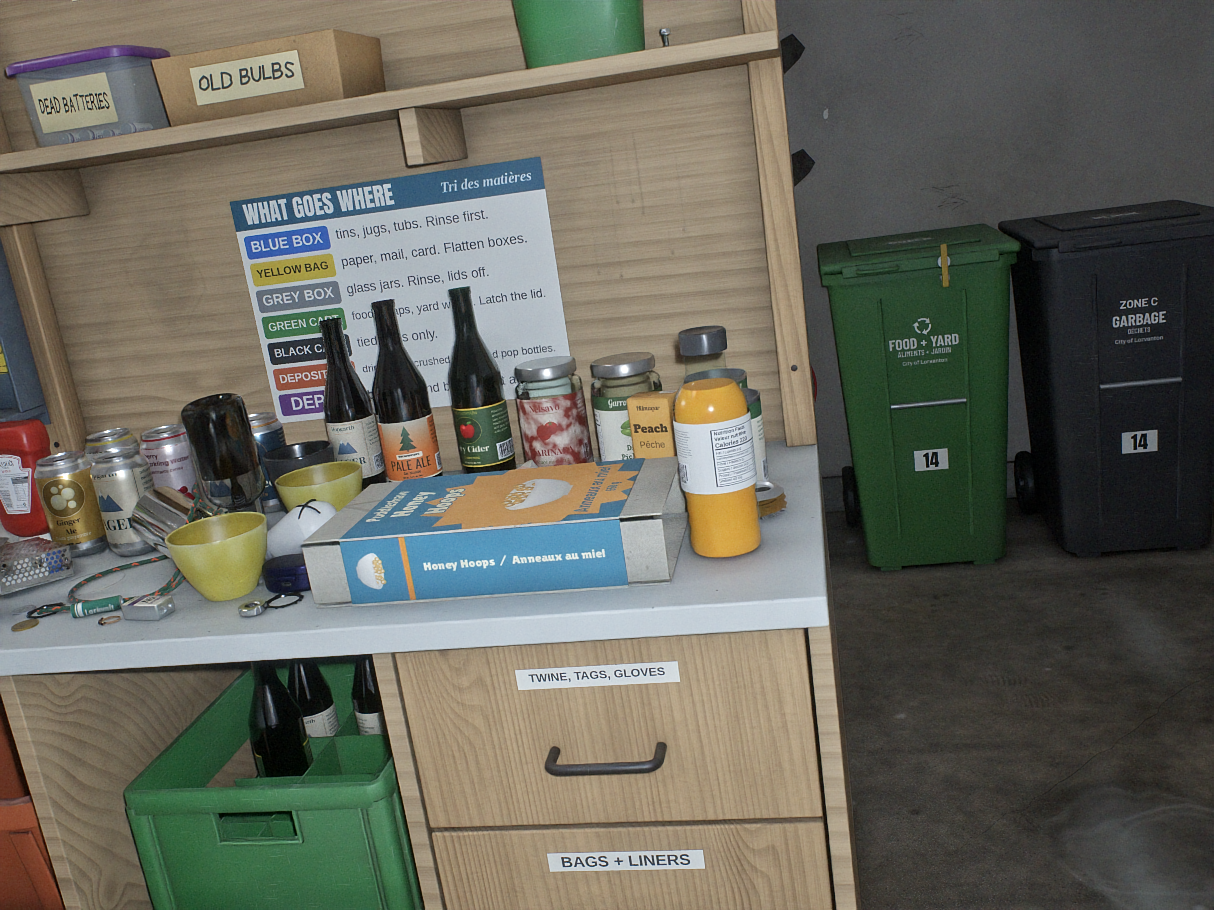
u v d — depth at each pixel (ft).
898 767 7.600
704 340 3.371
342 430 4.683
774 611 3.175
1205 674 8.203
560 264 4.713
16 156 4.304
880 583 10.605
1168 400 9.917
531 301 4.773
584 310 4.750
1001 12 11.122
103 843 4.089
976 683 8.543
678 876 3.512
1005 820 6.883
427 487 3.959
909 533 10.680
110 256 5.029
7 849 4.256
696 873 3.498
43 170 4.677
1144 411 9.980
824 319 12.220
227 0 4.634
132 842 4.252
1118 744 7.498
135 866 4.256
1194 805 6.768
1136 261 9.586
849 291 10.036
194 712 4.730
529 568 3.441
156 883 4.059
